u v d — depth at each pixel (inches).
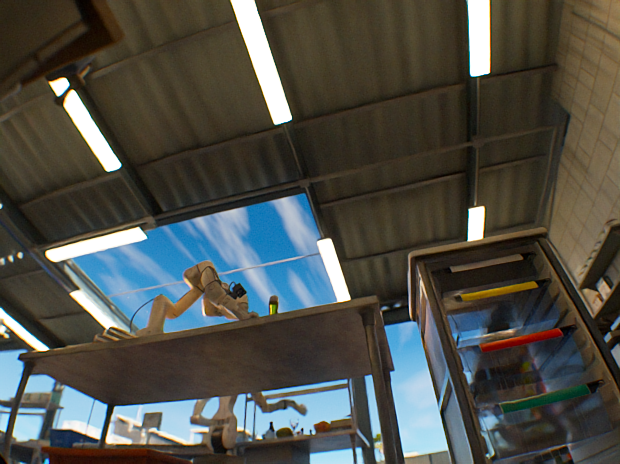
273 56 105.96
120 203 138.61
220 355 57.86
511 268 56.21
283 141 125.26
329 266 150.15
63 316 181.00
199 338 52.93
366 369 67.20
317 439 110.75
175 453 120.56
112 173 126.70
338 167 132.30
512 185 140.86
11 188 130.03
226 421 106.61
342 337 56.13
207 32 97.91
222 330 51.87
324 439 111.49
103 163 112.77
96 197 135.60
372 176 136.68
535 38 104.63
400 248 162.47
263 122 118.80
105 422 71.84
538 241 49.76
